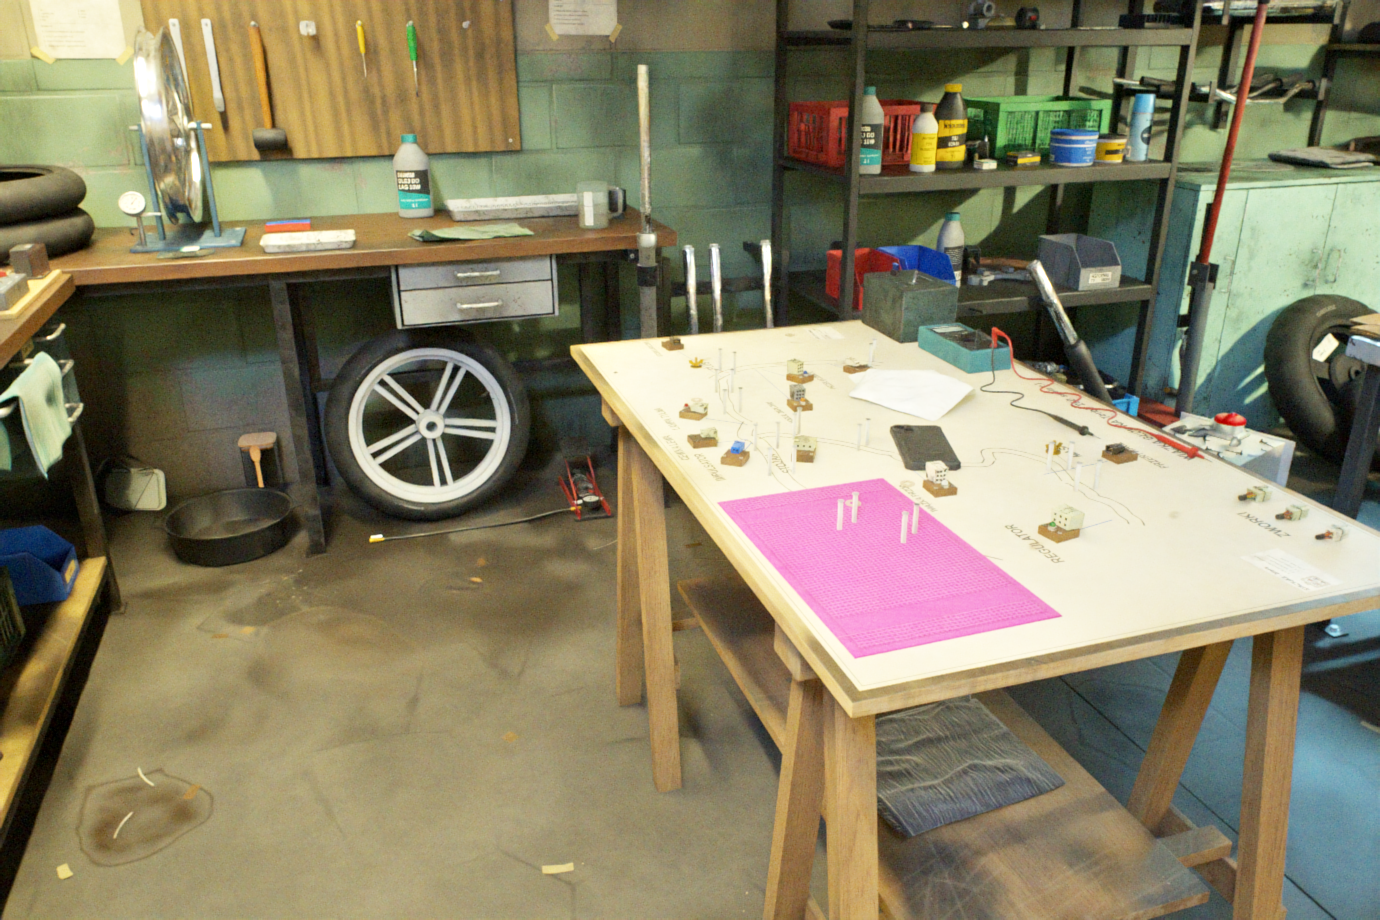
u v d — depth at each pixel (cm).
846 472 146.5
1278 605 112.4
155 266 255.5
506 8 314.5
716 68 341.7
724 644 198.0
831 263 325.7
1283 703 135.8
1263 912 142.7
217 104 296.3
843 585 116.4
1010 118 361.3
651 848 191.6
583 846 192.1
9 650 220.8
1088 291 332.7
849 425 163.8
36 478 322.5
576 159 338.2
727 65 342.5
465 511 319.3
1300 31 404.9
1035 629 108.1
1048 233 386.1
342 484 345.6
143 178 302.7
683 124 344.8
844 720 116.0
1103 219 382.7
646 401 174.8
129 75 292.8
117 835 195.1
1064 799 157.9
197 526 312.5
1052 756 167.2
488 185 332.8
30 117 289.1
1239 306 359.9
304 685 239.7
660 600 197.2
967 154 329.3
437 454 359.0
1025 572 119.4
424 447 356.7
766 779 209.0
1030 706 231.0
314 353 302.5
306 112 308.0
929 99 368.0
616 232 291.7
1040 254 349.6
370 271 276.6
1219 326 360.3
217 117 301.4
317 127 310.3
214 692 237.4
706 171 352.8
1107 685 238.2
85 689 238.7
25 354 215.0
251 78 300.6
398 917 177.0
